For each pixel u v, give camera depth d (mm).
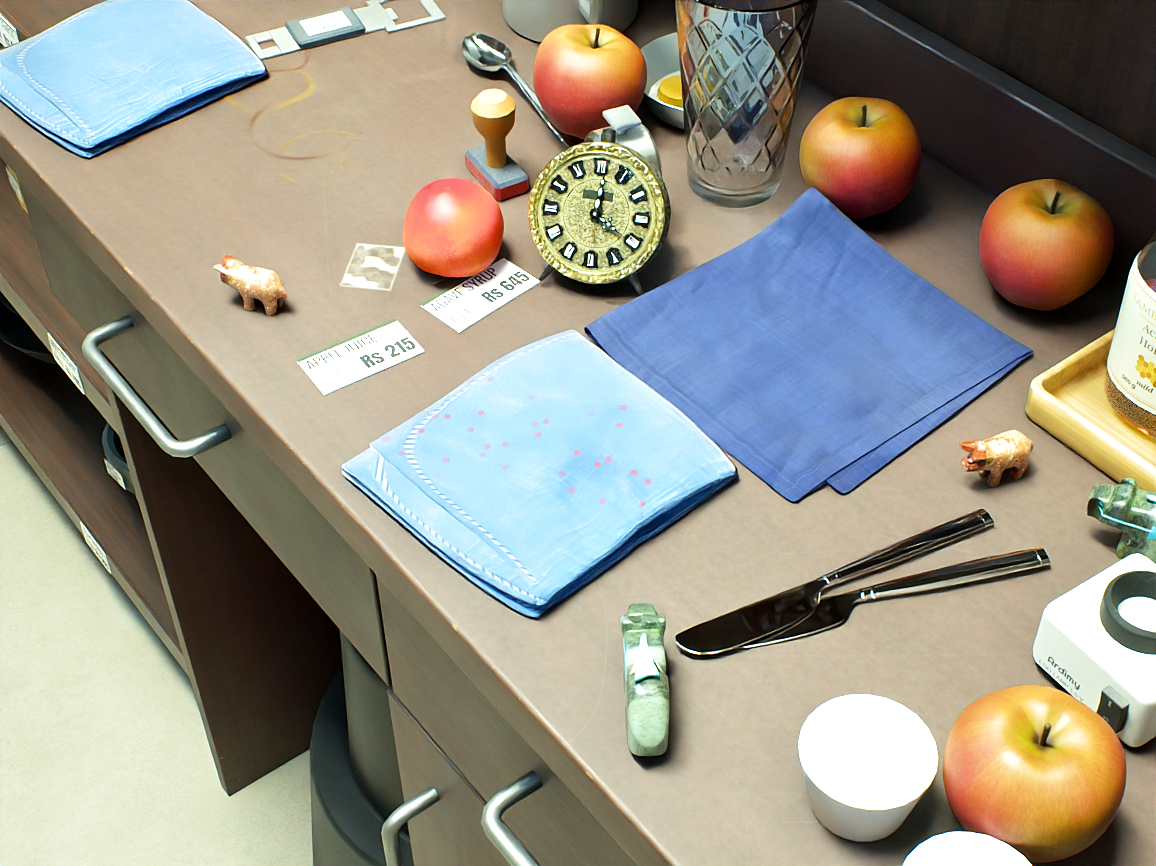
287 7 1138
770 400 848
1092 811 617
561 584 756
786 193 980
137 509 1847
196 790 1726
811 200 930
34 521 1999
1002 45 939
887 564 770
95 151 1016
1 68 1072
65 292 1205
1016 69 939
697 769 696
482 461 810
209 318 907
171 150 1020
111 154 1018
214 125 1038
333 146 1021
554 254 908
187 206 979
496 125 953
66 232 1122
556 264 907
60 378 2002
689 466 805
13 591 1921
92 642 1867
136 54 1070
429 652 884
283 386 867
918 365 866
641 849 684
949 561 776
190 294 921
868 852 667
